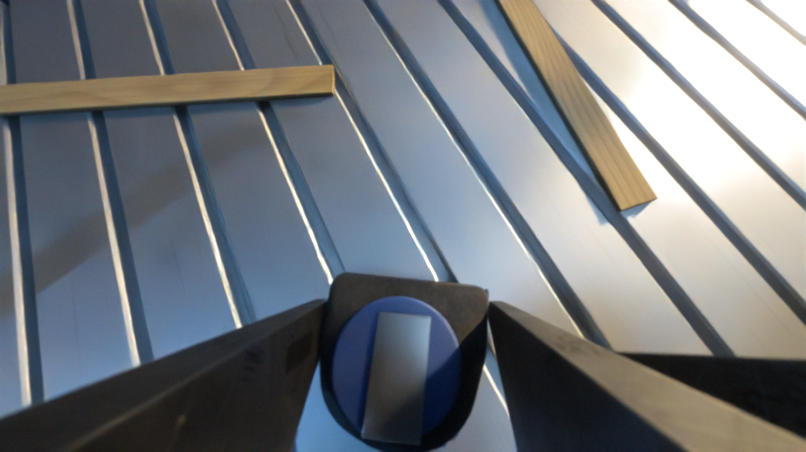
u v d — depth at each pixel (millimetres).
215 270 154
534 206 163
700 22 208
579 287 148
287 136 180
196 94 186
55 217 164
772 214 159
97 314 147
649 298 146
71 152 178
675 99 185
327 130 181
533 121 192
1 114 185
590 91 188
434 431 100
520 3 208
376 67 196
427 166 172
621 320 143
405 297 112
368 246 157
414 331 106
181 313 147
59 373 139
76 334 144
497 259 153
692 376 61
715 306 145
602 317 144
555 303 146
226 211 164
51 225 163
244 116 185
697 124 179
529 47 195
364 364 104
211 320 146
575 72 187
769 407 51
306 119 183
